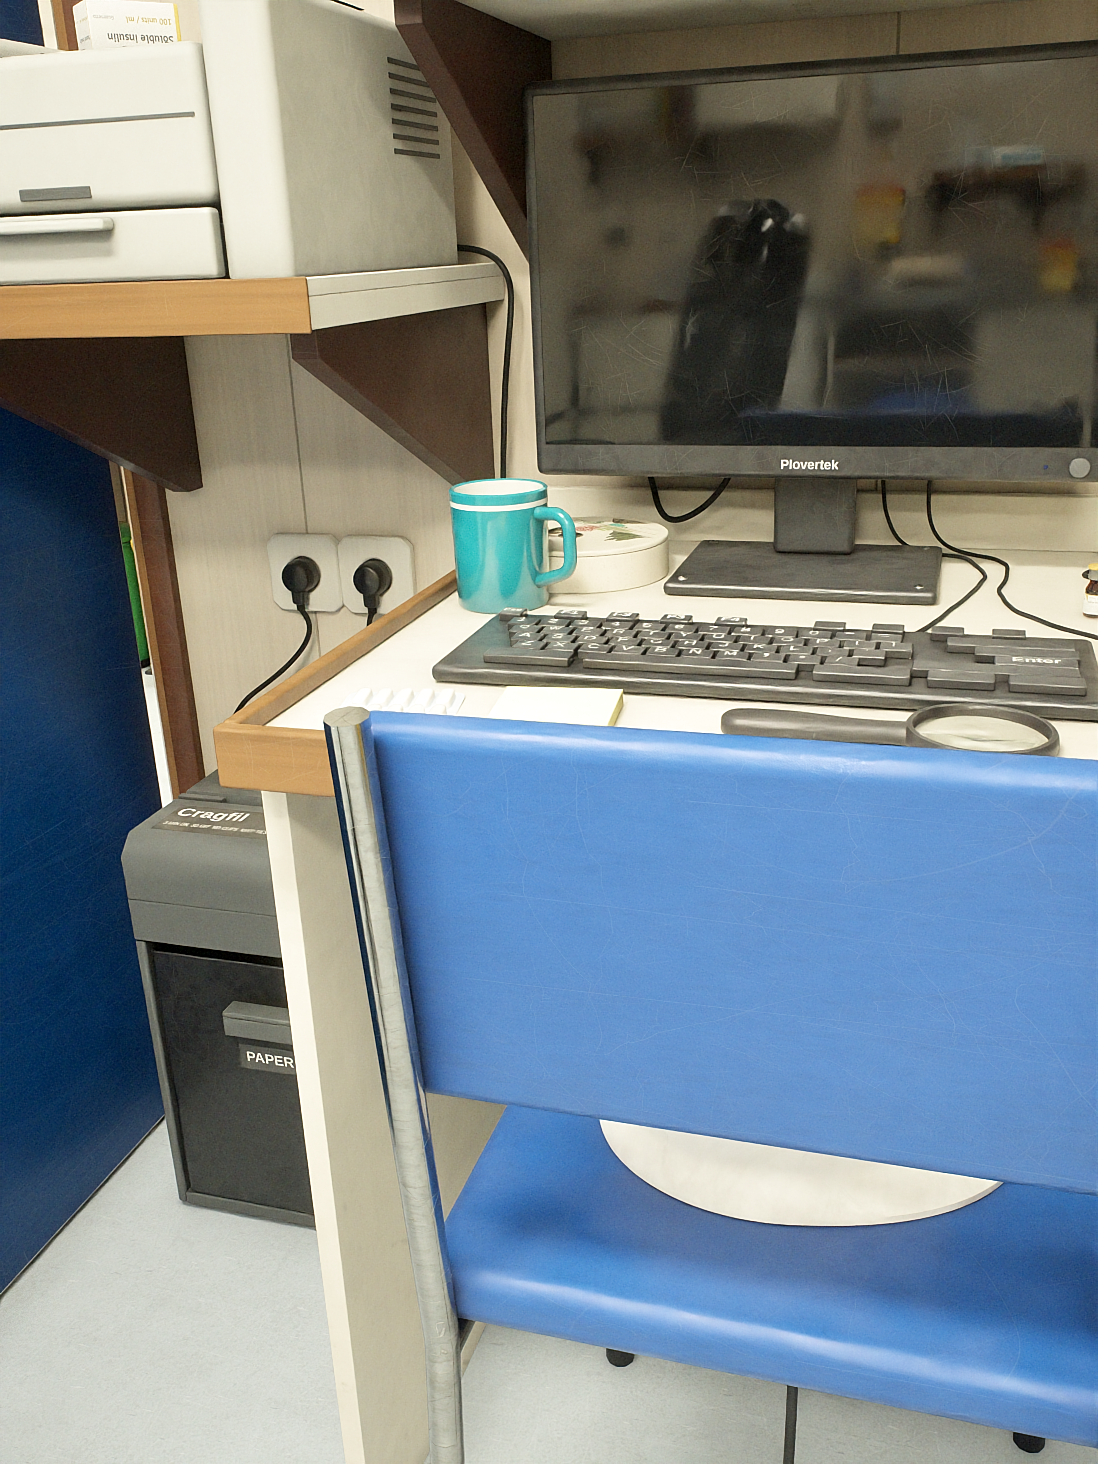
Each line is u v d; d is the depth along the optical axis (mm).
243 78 878
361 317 983
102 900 1515
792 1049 634
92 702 1472
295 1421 1240
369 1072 1012
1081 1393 686
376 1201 1043
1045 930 567
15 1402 1272
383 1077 691
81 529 1433
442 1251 748
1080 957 568
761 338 1070
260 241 914
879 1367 712
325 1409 1251
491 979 668
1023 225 988
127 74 899
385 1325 1080
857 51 1121
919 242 1012
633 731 595
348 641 954
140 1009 1604
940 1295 748
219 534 1464
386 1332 1083
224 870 1330
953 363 1035
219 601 1494
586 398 1129
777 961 613
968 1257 775
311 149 933
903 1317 734
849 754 564
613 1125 882
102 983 1526
